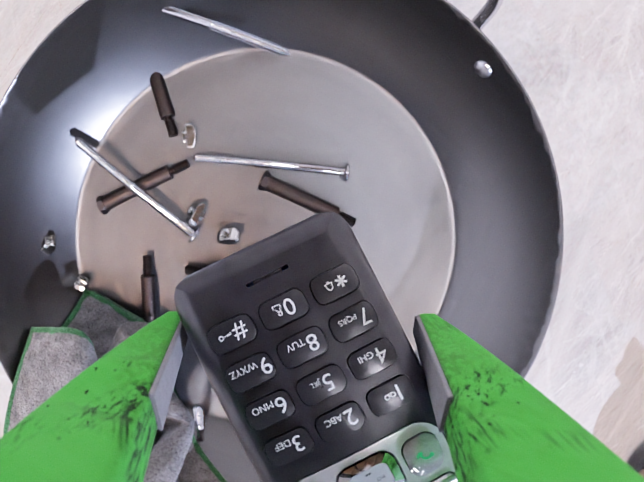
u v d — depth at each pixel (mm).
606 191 317
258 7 255
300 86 285
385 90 289
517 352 275
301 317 111
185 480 279
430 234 307
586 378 340
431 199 303
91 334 284
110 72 256
